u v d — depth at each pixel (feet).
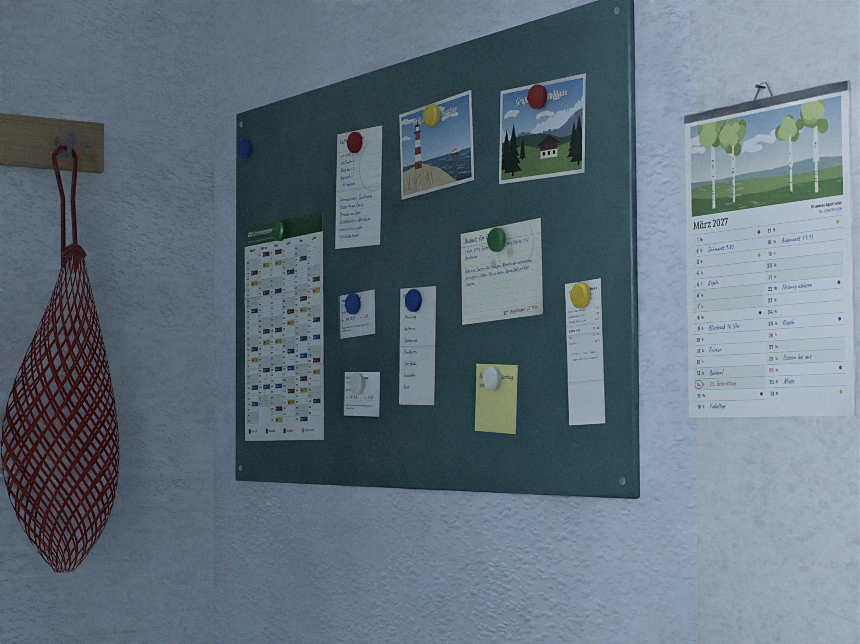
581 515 5.990
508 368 6.307
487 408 6.404
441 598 6.659
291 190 7.639
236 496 8.028
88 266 7.911
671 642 5.599
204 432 8.203
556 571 6.092
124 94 8.057
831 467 5.064
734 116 5.419
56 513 7.760
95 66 7.981
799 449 5.170
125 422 7.975
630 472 5.745
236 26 8.171
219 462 8.175
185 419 8.150
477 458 6.447
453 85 6.648
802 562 5.145
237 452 7.971
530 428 6.192
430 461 6.697
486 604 6.422
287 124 7.686
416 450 6.778
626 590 5.786
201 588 8.151
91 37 7.977
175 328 8.145
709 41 5.540
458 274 6.583
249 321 7.912
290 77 7.737
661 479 5.663
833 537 5.049
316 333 7.423
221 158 8.253
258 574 7.836
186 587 8.107
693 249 5.553
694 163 5.561
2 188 7.695
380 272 7.029
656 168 5.729
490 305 6.407
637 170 5.807
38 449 7.728
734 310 5.393
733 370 5.389
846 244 5.026
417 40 6.913
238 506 8.009
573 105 6.046
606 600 5.868
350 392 7.184
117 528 7.924
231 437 8.085
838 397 5.033
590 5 5.989
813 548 5.112
